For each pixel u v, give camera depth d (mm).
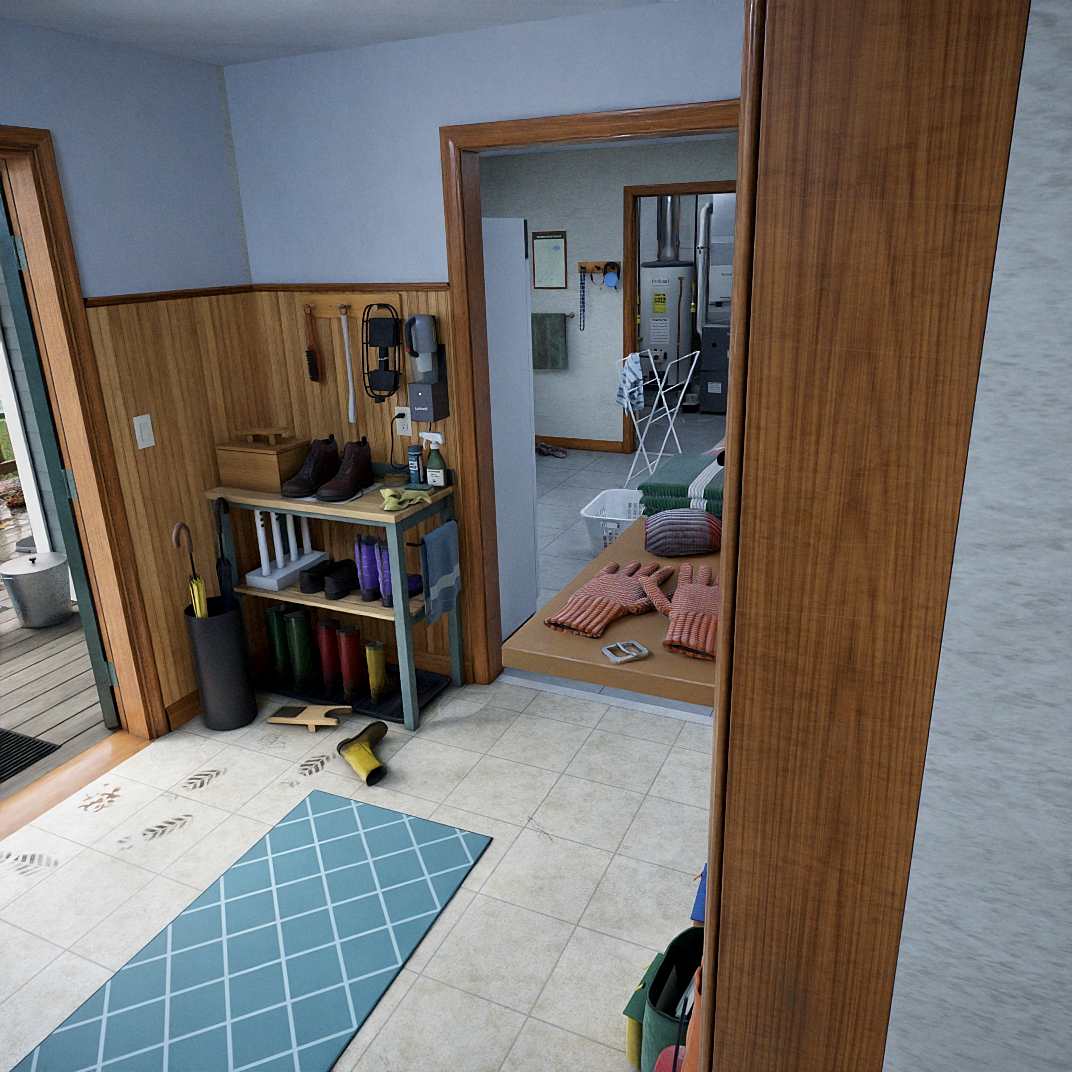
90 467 2846
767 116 444
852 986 588
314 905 2365
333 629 3405
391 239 3076
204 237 3158
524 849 2566
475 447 3189
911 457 466
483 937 2247
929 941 552
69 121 2631
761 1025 632
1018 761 492
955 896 535
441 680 3549
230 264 3287
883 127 423
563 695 3420
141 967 2178
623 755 3014
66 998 2101
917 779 522
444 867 2493
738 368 495
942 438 456
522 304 3646
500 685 3512
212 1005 2063
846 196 440
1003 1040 552
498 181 6921
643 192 6451
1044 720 479
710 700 714
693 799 2769
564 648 780
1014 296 422
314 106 3040
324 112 3031
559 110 2682
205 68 3077
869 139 428
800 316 467
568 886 2414
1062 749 480
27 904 2409
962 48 400
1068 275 410
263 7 2389
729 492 521
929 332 443
